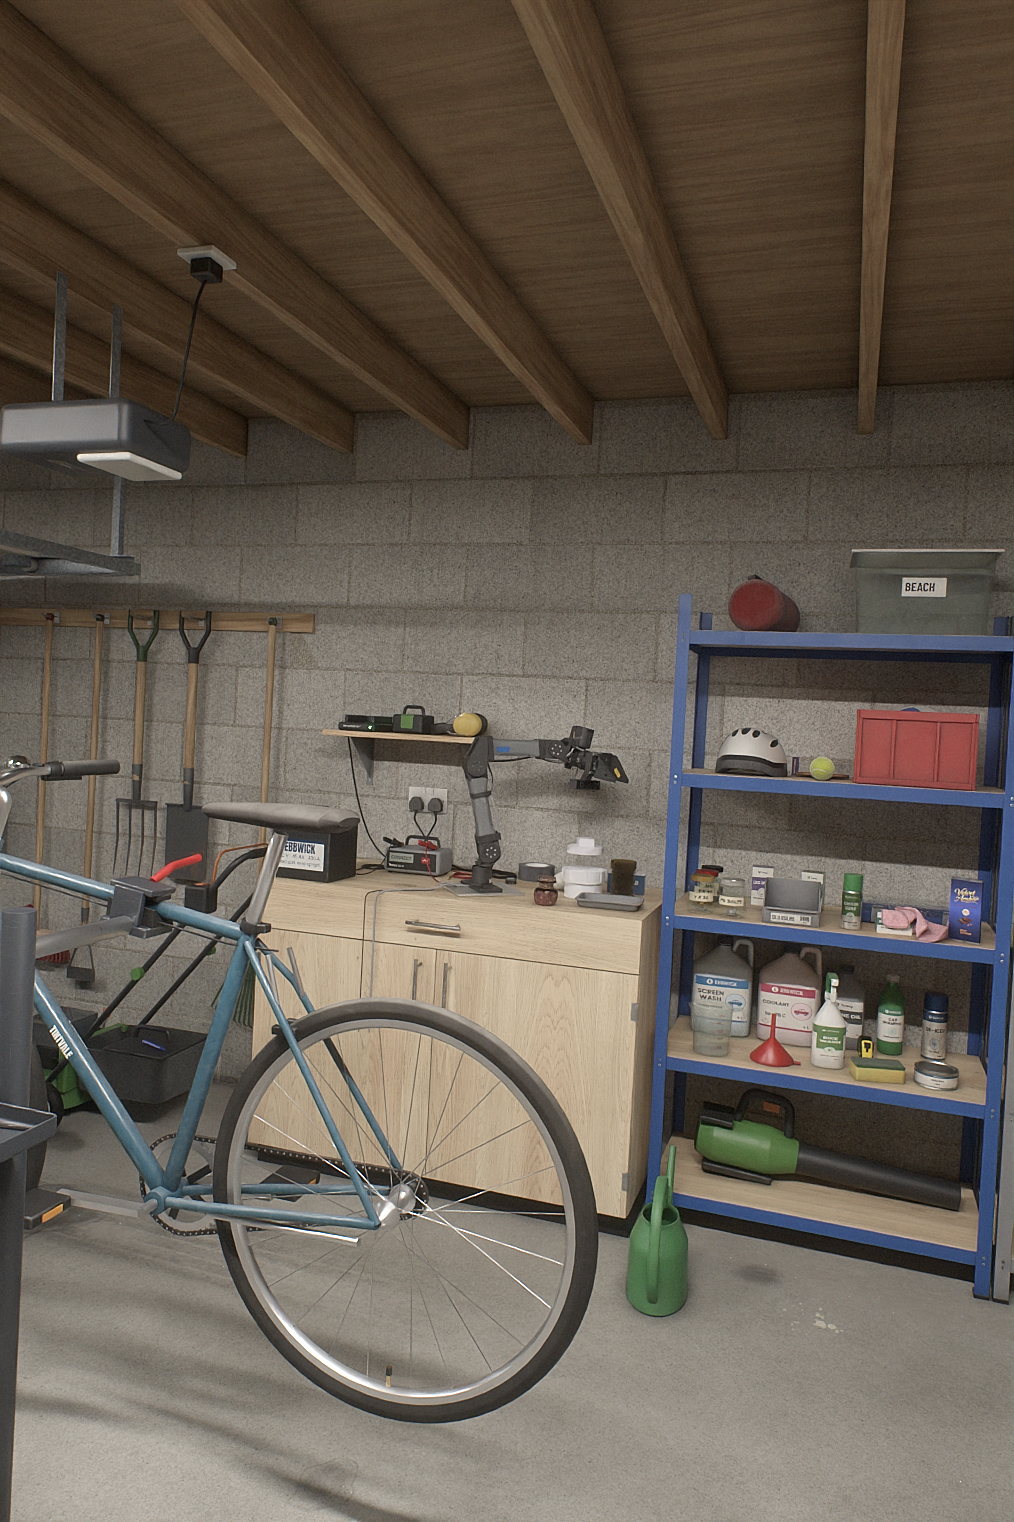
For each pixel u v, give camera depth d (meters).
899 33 1.368
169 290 2.691
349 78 1.752
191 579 3.919
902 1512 1.910
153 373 3.315
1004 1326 2.539
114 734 4.037
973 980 3.066
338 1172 3.156
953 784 2.686
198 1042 3.498
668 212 2.155
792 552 3.224
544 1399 2.172
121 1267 2.595
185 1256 2.661
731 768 3.103
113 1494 1.855
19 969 1.563
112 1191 2.993
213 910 3.232
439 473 3.596
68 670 4.105
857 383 3.126
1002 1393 2.276
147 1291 2.495
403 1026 1.684
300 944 3.125
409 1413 1.674
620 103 1.740
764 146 1.898
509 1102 2.918
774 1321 2.505
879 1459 2.046
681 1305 2.535
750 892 3.272
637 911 2.920
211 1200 2.968
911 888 3.122
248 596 3.842
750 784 2.830
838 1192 2.959
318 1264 2.654
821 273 2.401
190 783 3.849
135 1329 2.342
